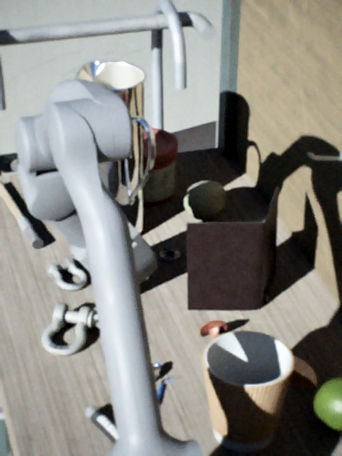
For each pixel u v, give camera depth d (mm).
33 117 1286
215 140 3244
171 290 1557
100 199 1066
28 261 1616
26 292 1550
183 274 1591
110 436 1290
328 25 1434
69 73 2870
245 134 1818
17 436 1305
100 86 1104
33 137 1268
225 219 1719
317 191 1552
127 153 1081
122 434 1073
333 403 1285
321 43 1464
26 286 1563
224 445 1292
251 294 1501
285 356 1273
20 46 2757
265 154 1738
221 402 1244
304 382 1379
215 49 3085
